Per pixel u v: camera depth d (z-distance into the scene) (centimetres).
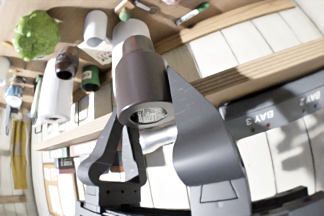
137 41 10.6
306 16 22.5
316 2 15.1
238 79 12.2
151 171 40.0
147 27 40.3
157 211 7.1
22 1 19.1
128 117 8.6
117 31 35.9
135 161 10.2
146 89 7.6
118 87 8.6
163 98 7.6
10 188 73.2
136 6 32.7
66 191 58.9
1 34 23.5
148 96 7.4
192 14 36.2
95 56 47.7
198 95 5.8
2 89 46.6
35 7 22.7
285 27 27.1
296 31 24.9
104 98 57.7
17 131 96.7
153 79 8.0
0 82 33.1
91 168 7.1
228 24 35.7
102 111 56.6
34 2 21.3
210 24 38.7
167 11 35.9
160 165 39.1
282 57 10.0
